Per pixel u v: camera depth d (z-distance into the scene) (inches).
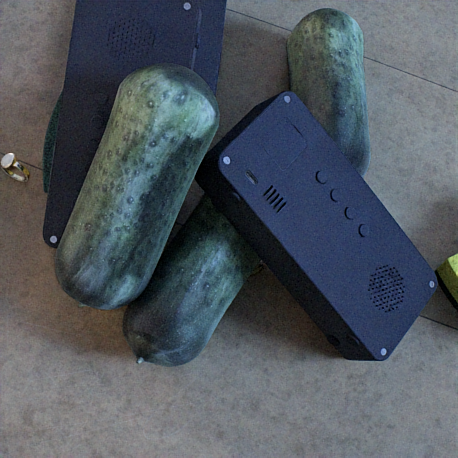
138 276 15.82
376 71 21.96
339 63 19.49
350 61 19.63
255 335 17.74
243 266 16.96
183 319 15.95
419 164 20.23
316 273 16.03
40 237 19.20
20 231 19.30
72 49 17.28
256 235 16.44
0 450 16.30
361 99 19.20
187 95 14.96
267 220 15.92
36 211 19.60
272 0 23.47
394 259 16.86
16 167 19.41
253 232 16.45
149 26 16.96
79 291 15.76
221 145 16.59
